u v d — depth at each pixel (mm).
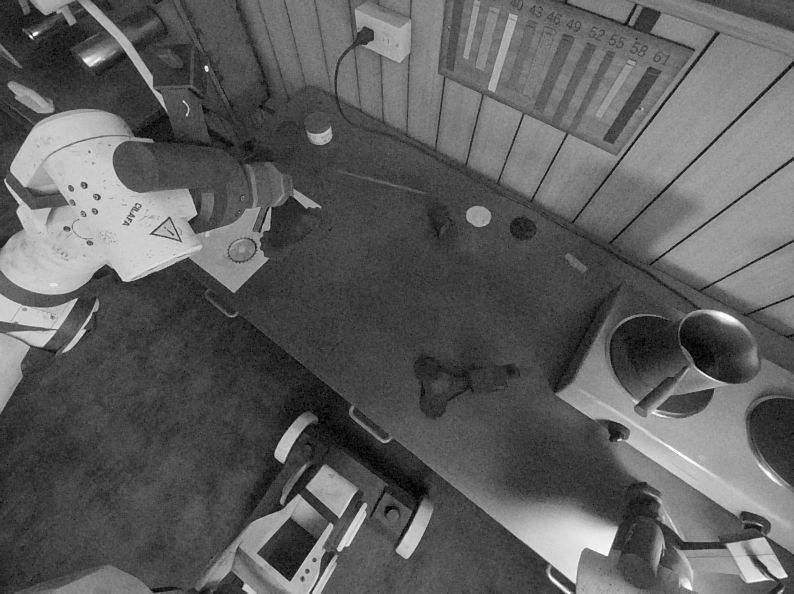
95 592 308
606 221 824
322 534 705
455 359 728
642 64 558
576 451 655
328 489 820
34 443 1452
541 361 725
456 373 716
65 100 1227
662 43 525
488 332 752
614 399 621
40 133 243
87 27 1339
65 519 1340
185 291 1735
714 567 433
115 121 268
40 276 342
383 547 1157
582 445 659
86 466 1415
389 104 970
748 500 559
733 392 625
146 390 1537
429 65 802
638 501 556
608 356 649
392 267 819
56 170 251
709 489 596
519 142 809
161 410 1502
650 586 379
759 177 580
